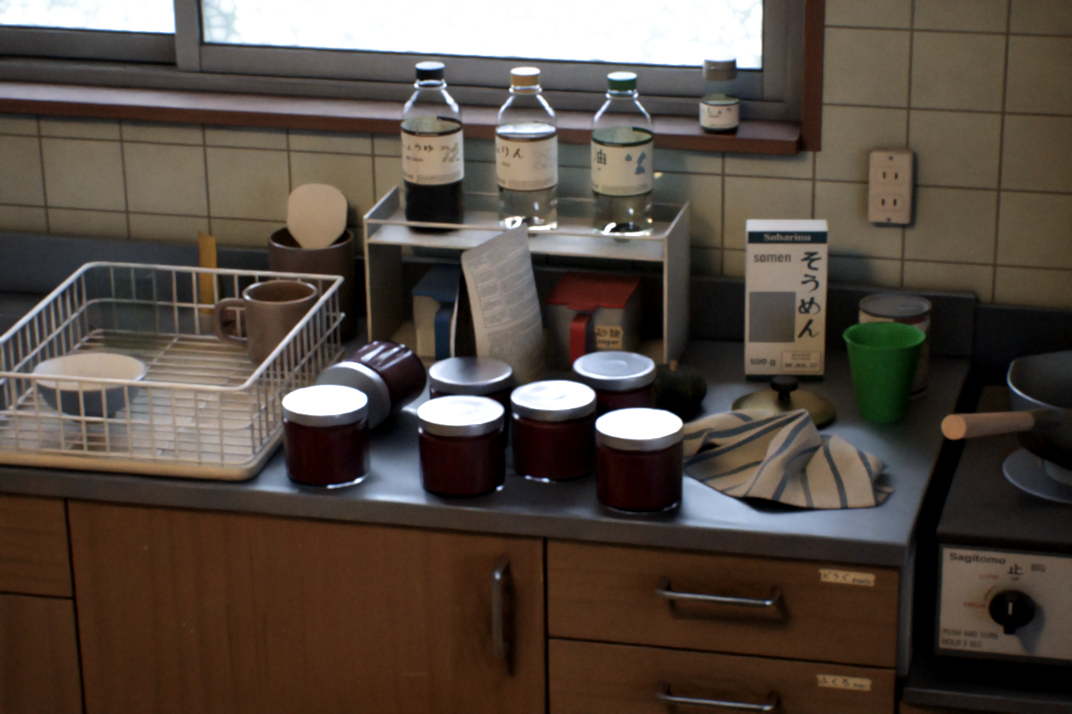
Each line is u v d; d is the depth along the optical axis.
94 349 3.523
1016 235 3.416
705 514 3.064
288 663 3.230
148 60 3.676
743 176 3.461
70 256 3.684
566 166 3.505
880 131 3.401
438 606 3.157
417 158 3.392
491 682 3.181
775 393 3.327
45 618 3.277
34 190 3.678
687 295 3.477
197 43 3.613
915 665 3.106
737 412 3.198
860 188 3.435
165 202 3.644
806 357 3.395
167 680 3.274
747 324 3.381
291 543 3.166
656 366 3.331
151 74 3.633
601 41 3.510
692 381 3.307
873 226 3.450
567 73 3.523
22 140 3.653
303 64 3.595
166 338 3.522
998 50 3.331
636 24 3.491
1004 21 3.316
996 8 3.312
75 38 3.687
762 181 3.458
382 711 3.228
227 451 3.227
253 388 3.400
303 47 3.593
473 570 3.129
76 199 3.670
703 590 3.077
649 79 3.503
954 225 3.428
